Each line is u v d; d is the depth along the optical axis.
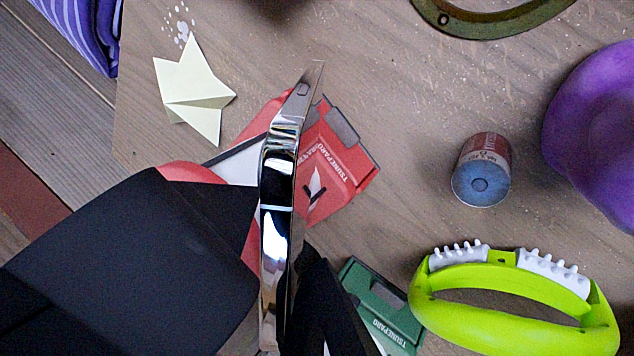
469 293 0.316
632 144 0.130
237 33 0.318
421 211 0.304
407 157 0.287
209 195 0.063
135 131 0.475
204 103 0.348
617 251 0.239
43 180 0.471
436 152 0.273
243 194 0.084
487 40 0.223
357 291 0.333
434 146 0.272
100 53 0.533
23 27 0.638
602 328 0.203
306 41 0.287
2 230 0.407
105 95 0.625
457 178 0.213
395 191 0.308
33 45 0.621
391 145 0.290
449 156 0.269
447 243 0.305
